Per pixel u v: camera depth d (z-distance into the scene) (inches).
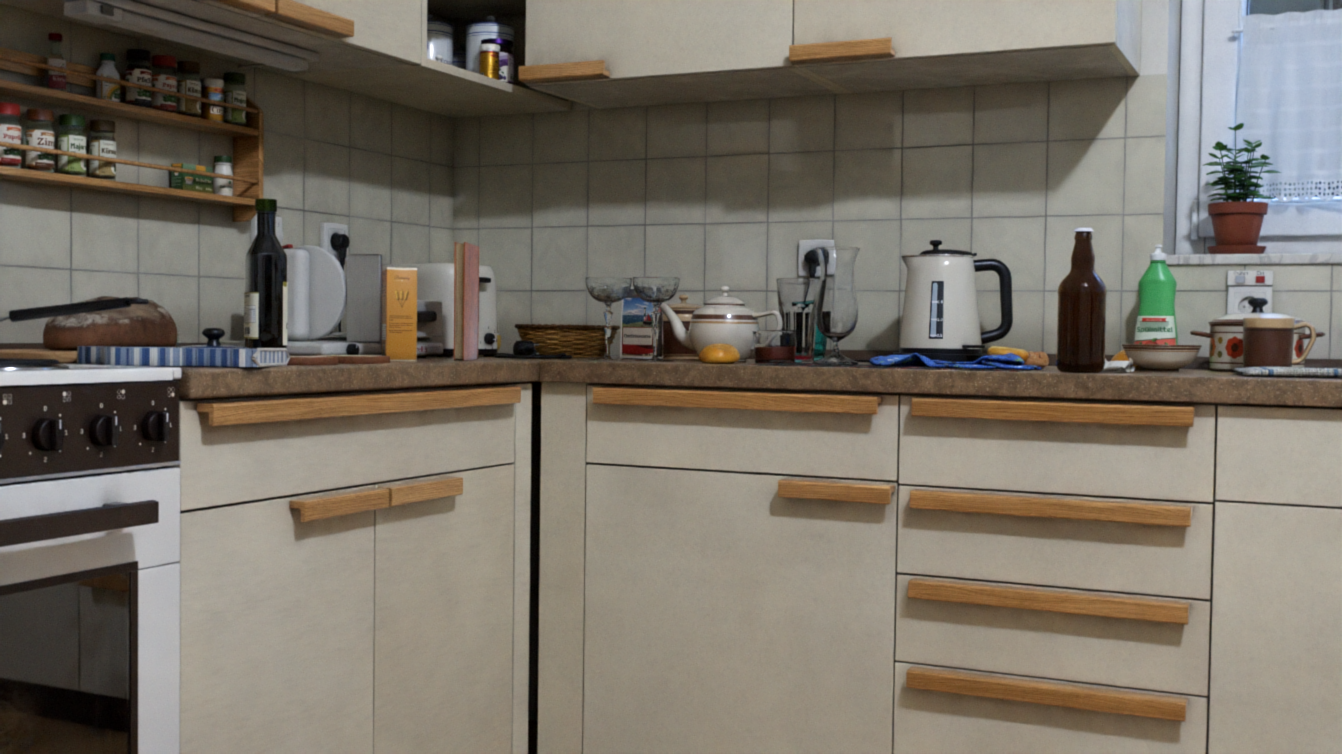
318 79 115.72
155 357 75.68
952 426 92.38
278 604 80.77
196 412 74.58
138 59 98.15
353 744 87.31
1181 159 115.27
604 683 103.92
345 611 86.25
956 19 101.88
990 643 91.68
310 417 81.07
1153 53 108.51
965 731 92.53
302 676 82.82
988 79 111.51
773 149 121.92
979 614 91.94
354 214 122.56
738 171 123.36
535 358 110.85
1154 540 87.18
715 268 124.52
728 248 123.94
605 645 103.80
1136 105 109.09
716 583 99.87
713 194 124.42
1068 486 89.31
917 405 92.14
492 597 101.24
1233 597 85.32
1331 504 82.90
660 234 126.73
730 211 123.77
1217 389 84.67
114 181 95.31
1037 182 112.44
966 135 114.76
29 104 92.11
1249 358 94.83
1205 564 85.95
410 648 92.42
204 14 92.09
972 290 106.89
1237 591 85.21
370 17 103.13
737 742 99.49
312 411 81.18
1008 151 113.35
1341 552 82.73
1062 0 98.67
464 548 97.82
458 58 128.77
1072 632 89.44
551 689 105.95
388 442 89.68
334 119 119.81
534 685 133.62
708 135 124.48
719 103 123.96
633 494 102.50
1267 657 84.59
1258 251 106.79
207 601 75.68
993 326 114.22
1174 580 86.74
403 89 120.00
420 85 117.90
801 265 120.63
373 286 100.50
